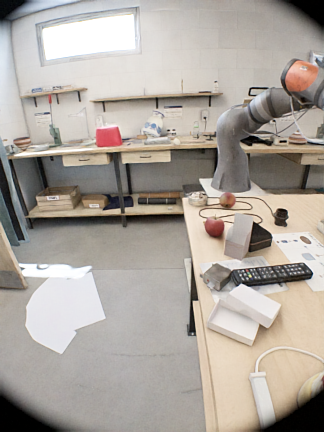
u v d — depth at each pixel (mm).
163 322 1325
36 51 2158
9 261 1479
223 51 2127
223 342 358
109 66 2233
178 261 1851
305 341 339
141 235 2254
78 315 1387
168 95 2202
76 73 2269
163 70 2239
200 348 874
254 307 375
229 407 263
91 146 2169
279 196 911
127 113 2451
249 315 398
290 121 2406
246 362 322
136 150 1997
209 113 2419
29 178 2608
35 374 1021
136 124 2502
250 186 1231
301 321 377
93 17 2035
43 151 2109
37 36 2108
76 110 2449
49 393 935
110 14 2022
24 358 1101
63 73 2268
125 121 2491
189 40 2095
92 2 1937
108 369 1066
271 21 1950
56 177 2828
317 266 507
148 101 2387
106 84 2317
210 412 646
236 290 422
